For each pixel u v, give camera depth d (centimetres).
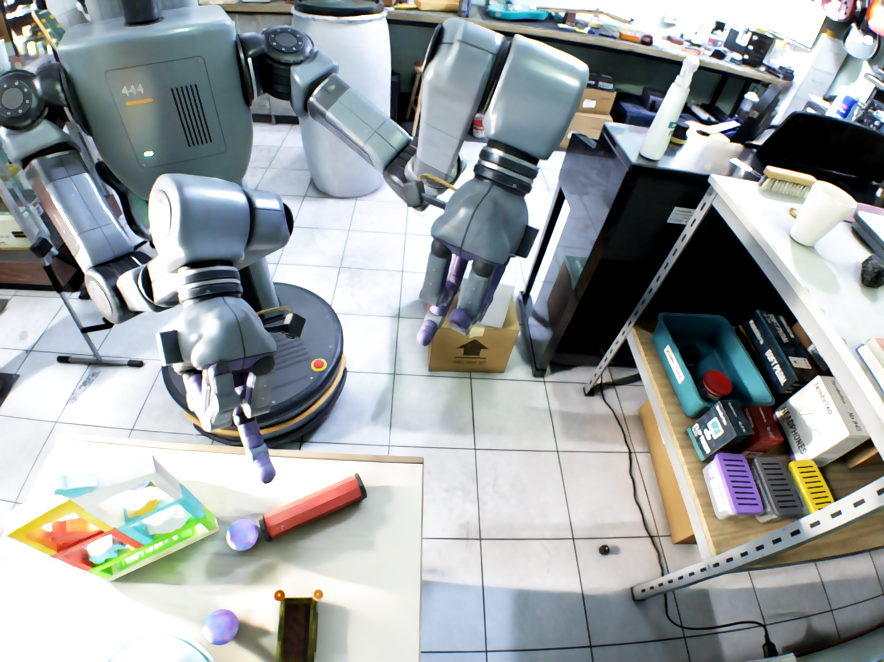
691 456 102.7
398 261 206.9
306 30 173.5
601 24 267.5
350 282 194.1
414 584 47.4
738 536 89.7
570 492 138.0
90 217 63.3
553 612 113.6
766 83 260.1
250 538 46.3
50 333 158.5
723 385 112.5
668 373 118.6
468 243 36.7
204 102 69.5
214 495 51.6
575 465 144.6
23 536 31.0
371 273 199.4
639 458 148.4
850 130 99.6
